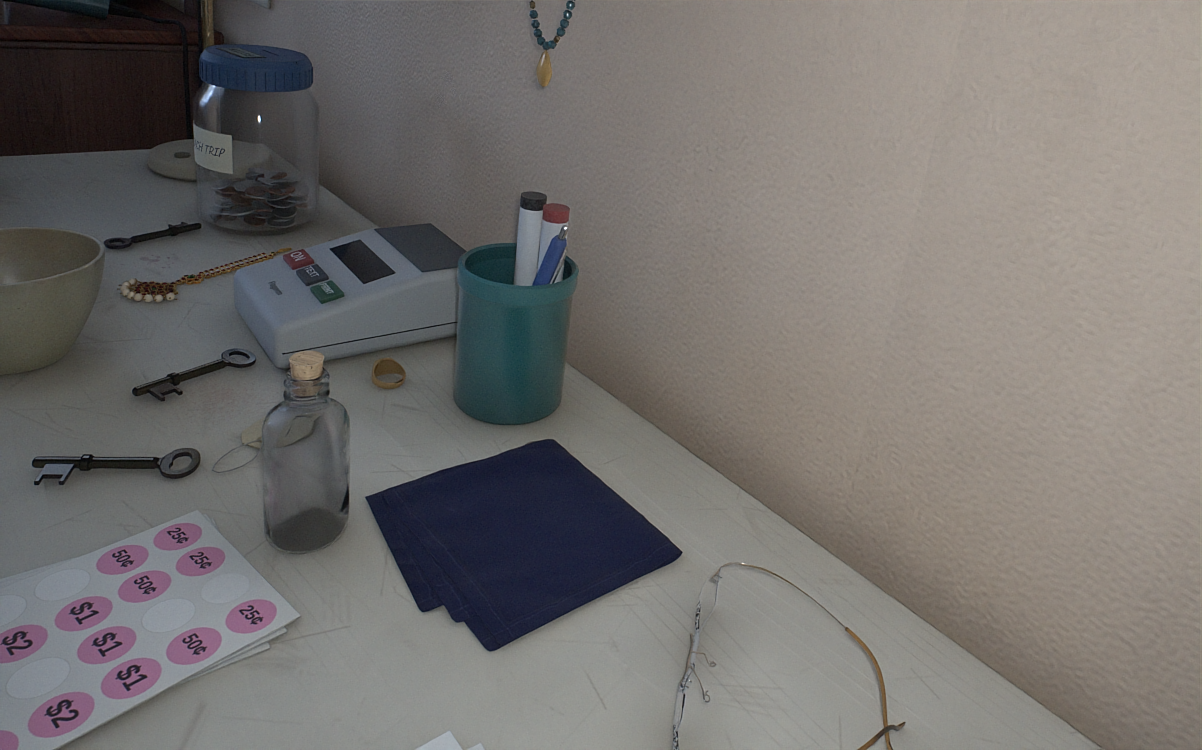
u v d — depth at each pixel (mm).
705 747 359
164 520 433
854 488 502
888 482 484
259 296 598
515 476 503
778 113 507
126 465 460
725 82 533
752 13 511
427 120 805
